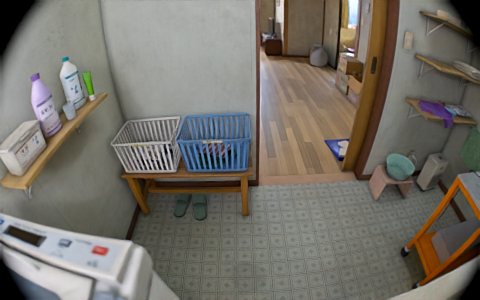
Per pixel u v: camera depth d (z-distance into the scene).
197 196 1.649
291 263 1.257
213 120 1.435
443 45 1.008
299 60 4.773
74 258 0.294
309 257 1.280
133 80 1.242
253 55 1.181
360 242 1.322
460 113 1.113
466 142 1.184
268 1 5.222
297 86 3.436
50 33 0.598
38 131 0.512
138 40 1.089
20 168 0.438
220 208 1.621
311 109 2.801
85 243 0.334
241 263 1.274
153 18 1.017
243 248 1.359
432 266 0.868
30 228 0.338
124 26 1.024
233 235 1.438
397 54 1.116
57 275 0.263
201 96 1.332
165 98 1.330
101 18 0.961
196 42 1.125
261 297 1.093
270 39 4.832
